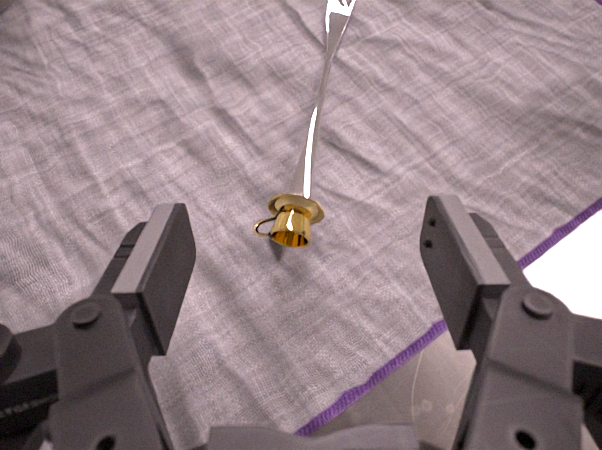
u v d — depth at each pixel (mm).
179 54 187
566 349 67
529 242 153
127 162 165
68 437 53
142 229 107
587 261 152
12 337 74
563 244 155
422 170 165
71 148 165
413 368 137
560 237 154
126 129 171
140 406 56
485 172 165
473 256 88
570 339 69
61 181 161
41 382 74
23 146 167
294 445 58
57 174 162
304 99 177
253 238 153
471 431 52
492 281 82
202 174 163
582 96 180
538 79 183
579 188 163
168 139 169
